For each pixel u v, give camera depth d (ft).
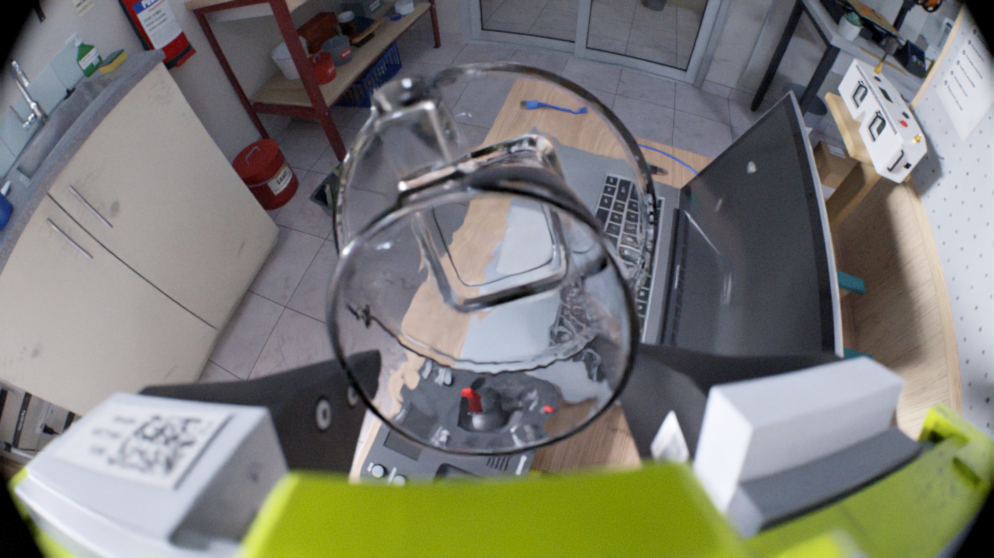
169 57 3.181
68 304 2.017
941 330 0.863
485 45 6.958
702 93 6.100
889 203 1.306
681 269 1.490
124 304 2.607
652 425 0.256
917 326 1.007
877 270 1.344
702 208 1.508
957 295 0.807
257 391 0.209
